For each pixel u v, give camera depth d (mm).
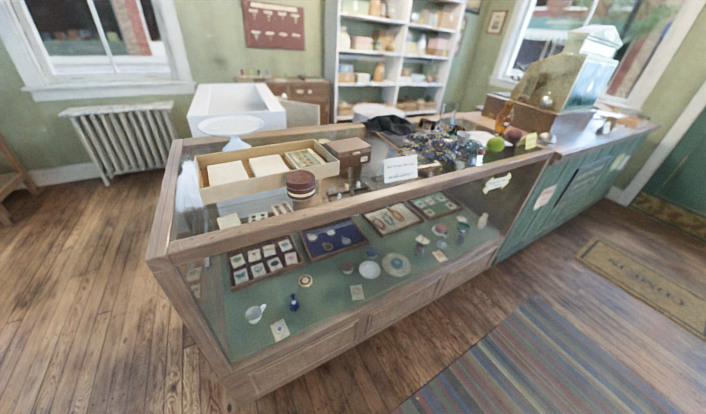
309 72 2634
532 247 1862
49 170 1926
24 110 1683
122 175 2192
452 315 1331
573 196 1677
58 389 877
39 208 1714
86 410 840
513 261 1719
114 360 990
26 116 1705
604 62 1174
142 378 952
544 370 1116
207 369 1009
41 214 1665
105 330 1085
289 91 2323
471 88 3905
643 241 2045
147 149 2075
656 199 2339
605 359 1173
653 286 1601
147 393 913
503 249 1477
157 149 2159
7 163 1769
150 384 939
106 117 1823
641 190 2427
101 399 875
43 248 1423
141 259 1443
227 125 760
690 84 1989
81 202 1821
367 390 1005
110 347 1029
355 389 1005
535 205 1335
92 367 957
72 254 1414
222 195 553
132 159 2043
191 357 1040
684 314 1421
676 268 1784
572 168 1363
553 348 1208
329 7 2287
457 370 1094
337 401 964
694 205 2121
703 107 1952
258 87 1894
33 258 1354
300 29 2359
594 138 1352
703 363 1175
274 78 2369
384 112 2103
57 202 1792
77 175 2043
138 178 2174
